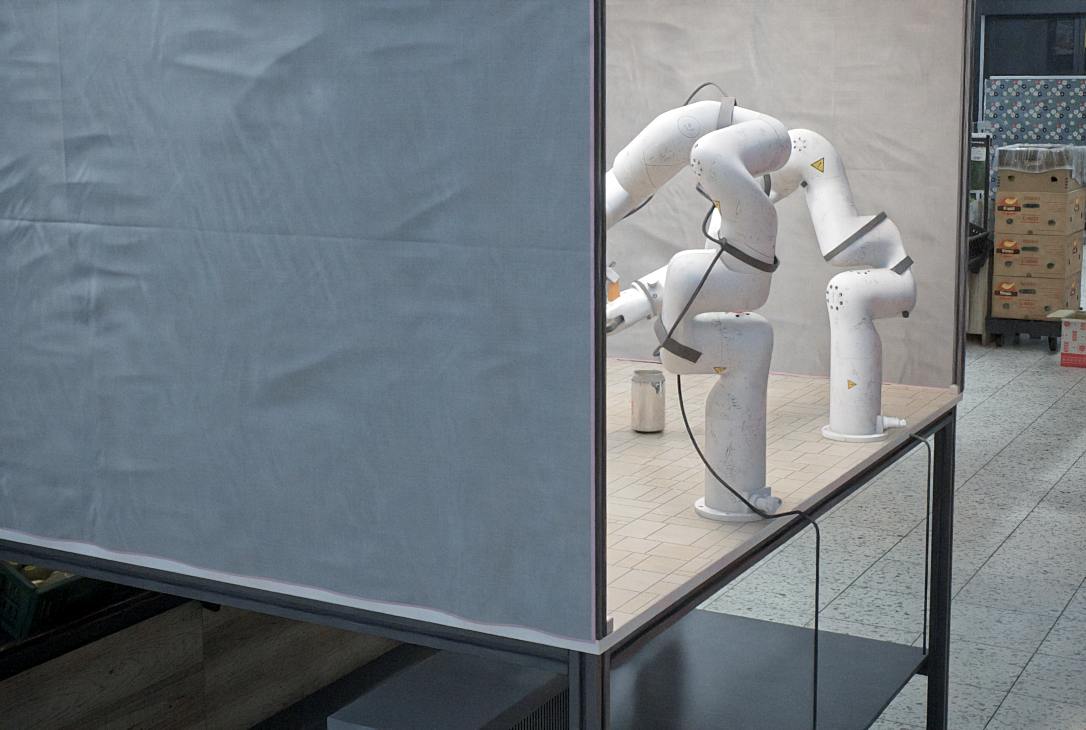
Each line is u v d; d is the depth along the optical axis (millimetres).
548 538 1864
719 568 2179
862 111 3386
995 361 8207
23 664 2698
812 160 2914
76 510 2260
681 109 2352
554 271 1818
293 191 1993
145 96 2099
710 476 2387
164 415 2152
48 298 2225
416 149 1896
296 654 3462
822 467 2688
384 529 1982
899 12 3316
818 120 3432
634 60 3634
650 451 2810
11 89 2216
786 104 3467
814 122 3436
